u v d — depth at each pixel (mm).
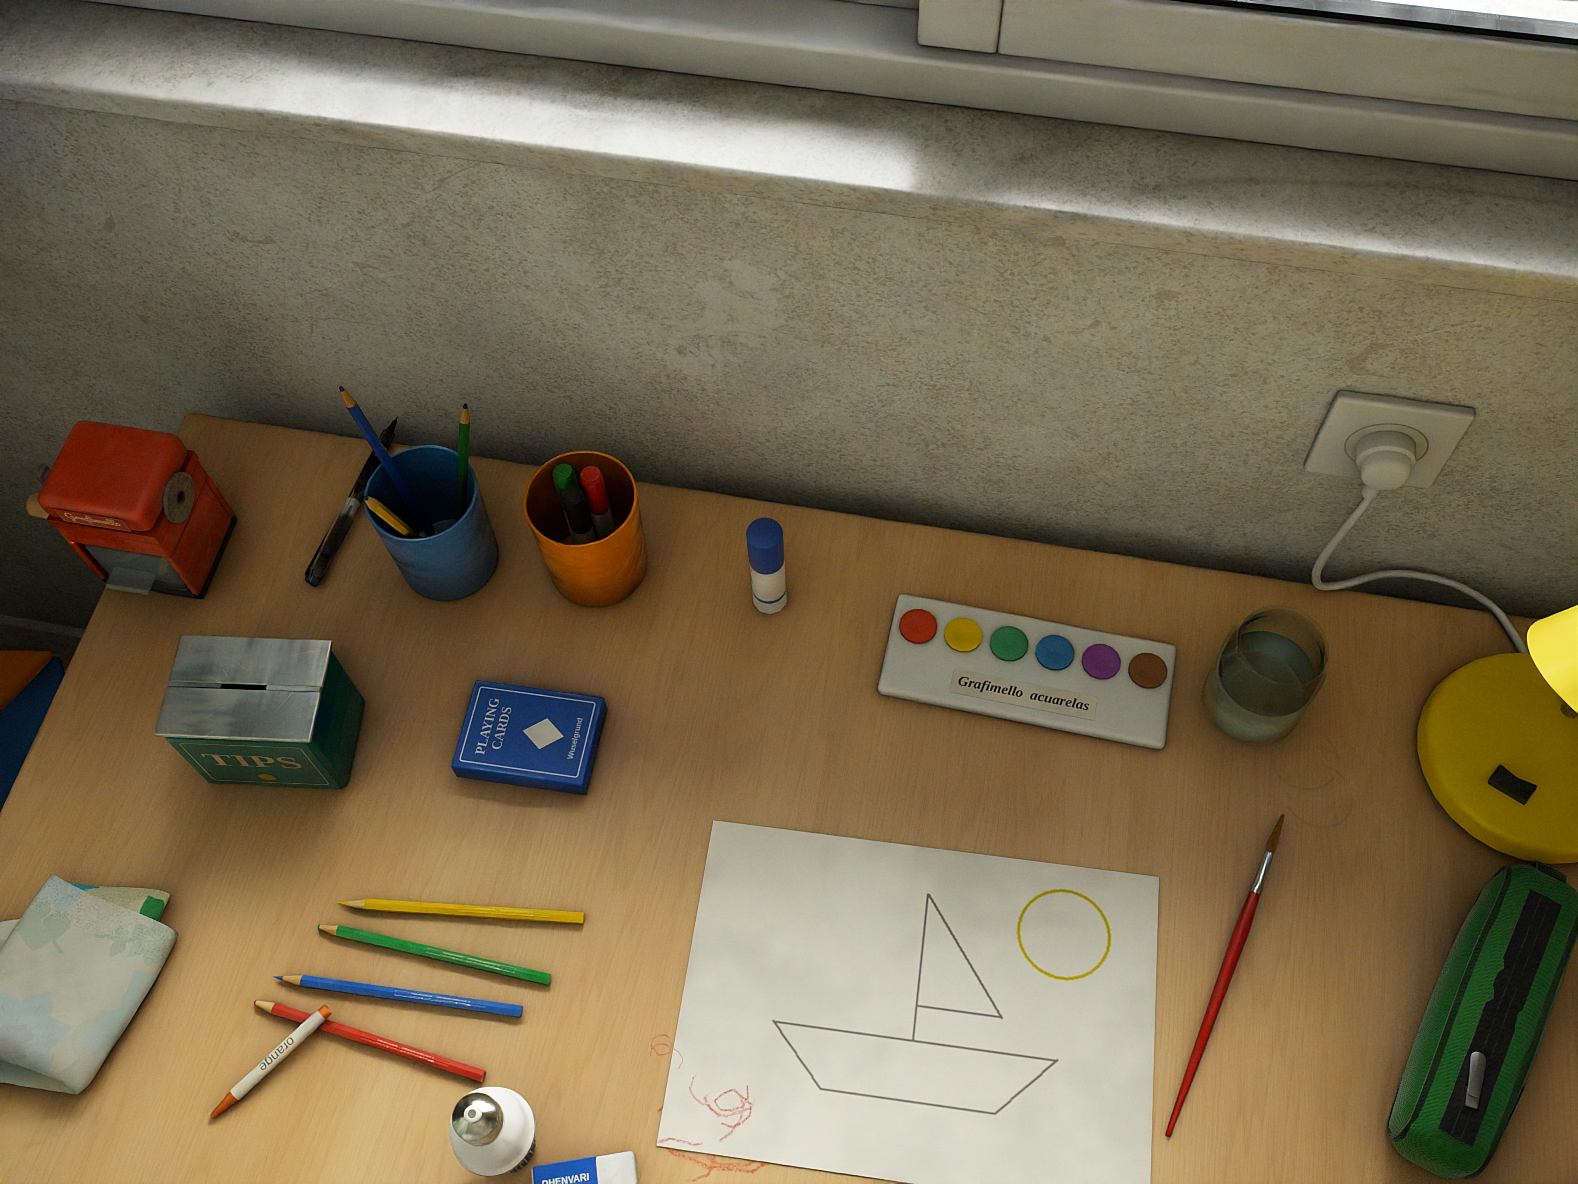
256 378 1201
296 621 1115
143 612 1122
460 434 1012
